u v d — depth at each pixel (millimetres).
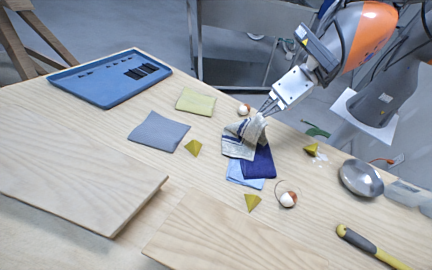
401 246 556
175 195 464
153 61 742
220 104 718
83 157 399
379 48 453
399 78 796
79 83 592
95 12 2138
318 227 517
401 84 799
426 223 633
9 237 359
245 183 527
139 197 378
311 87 460
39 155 383
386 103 850
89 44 1814
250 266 357
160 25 2389
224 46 2561
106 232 334
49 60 1230
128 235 395
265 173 554
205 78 1787
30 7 821
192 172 513
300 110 2150
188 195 404
